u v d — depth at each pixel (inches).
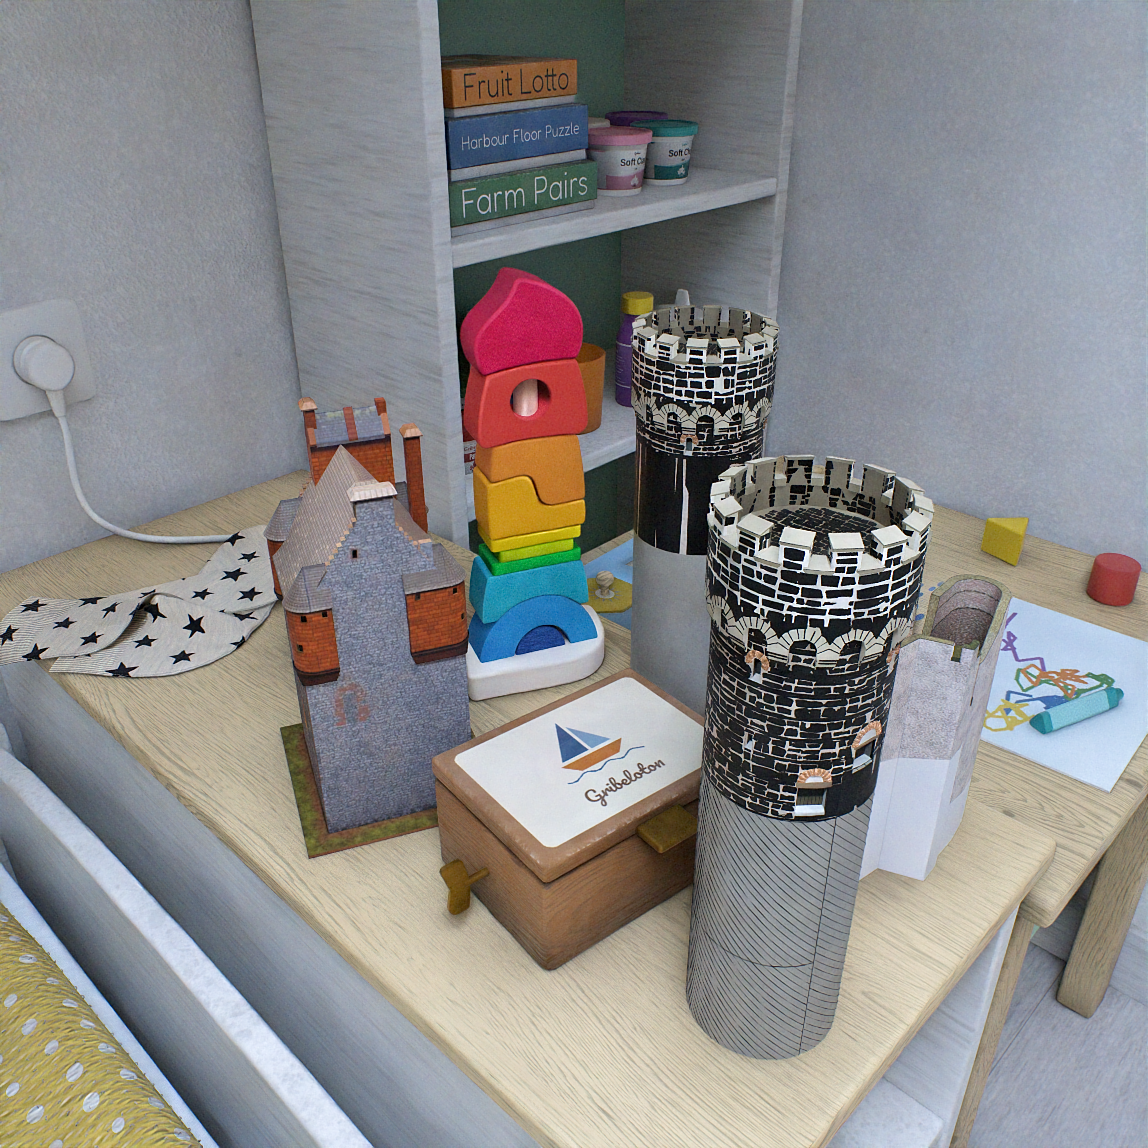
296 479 40.18
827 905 16.83
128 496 37.05
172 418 37.25
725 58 42.31
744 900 16.87
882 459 45.33
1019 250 38.17
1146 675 32.48
